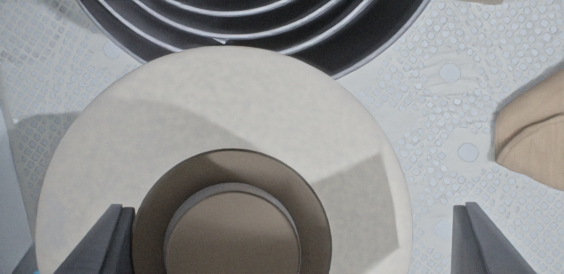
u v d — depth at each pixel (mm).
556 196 668
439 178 678
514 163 657
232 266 177
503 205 674
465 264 192
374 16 618
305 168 218
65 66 702
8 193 724
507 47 657
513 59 658
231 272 177
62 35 699
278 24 594
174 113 221
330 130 226
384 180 230
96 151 223
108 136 223
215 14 581
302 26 606
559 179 654
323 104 228
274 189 198
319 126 225
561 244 673
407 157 678
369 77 673
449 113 669
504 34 656
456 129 670
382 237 227
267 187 198
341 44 608
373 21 613
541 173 655
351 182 224
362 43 594
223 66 228
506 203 674
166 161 215
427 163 677
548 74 657
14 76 708
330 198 219
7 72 709
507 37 656
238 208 177
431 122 672
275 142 218
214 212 177
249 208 177
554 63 655
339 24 553
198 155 198
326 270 199
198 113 220
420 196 681
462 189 676
